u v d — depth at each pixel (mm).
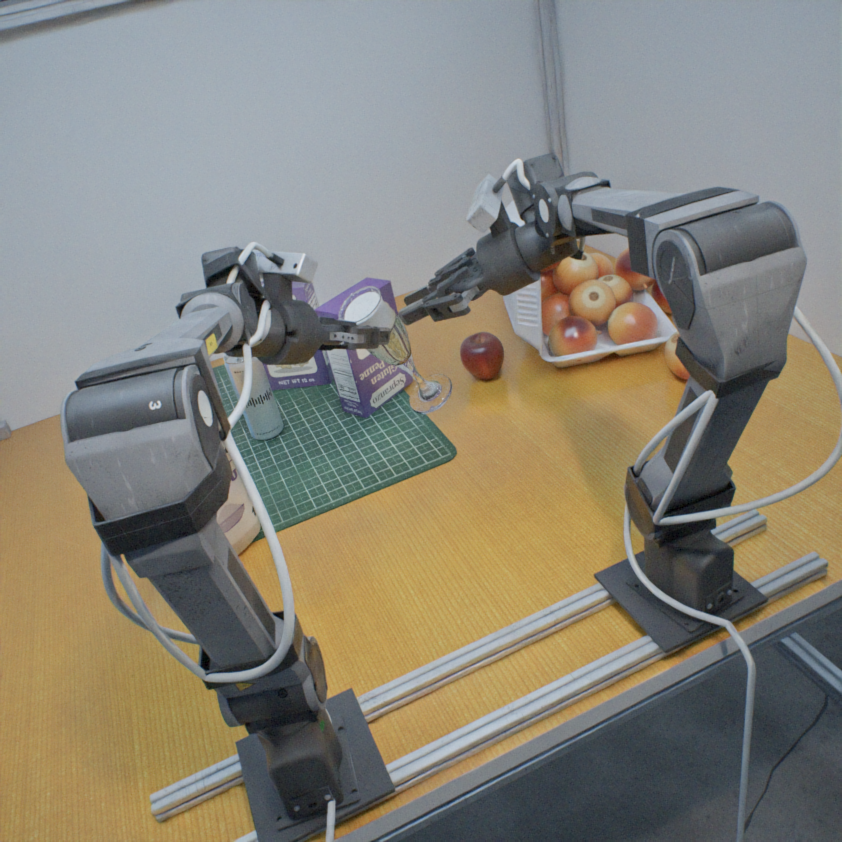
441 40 1485
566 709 748
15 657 962
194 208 1450
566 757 1616
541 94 1611
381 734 765
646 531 742
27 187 1330
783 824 1420
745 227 521
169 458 462
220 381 1501
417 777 709
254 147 1442
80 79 1289
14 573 1111
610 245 1638
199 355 503
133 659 919
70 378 1503
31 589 1072
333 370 1261
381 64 1462
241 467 510
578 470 1056
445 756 710
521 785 1583
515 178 859
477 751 725
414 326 1546
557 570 906
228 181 1451
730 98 1178
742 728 1593
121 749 812
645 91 1354
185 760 785
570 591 874
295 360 855
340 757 712
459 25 1485
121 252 1435
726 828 1434
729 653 795
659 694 801
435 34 1475
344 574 972
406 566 962
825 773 1483
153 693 868
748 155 1186
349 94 1464
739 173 1217
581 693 750
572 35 1492
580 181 736
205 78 1359
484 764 718
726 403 578
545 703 735
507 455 1117
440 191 1622
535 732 734
